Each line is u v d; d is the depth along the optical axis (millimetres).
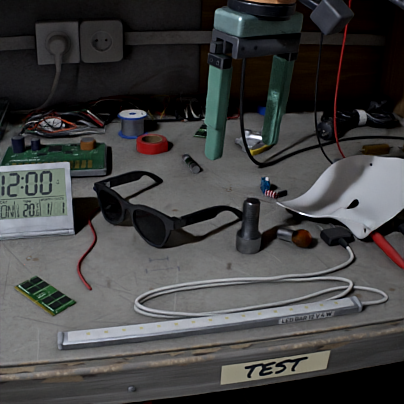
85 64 1082
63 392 467
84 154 854
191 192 777
